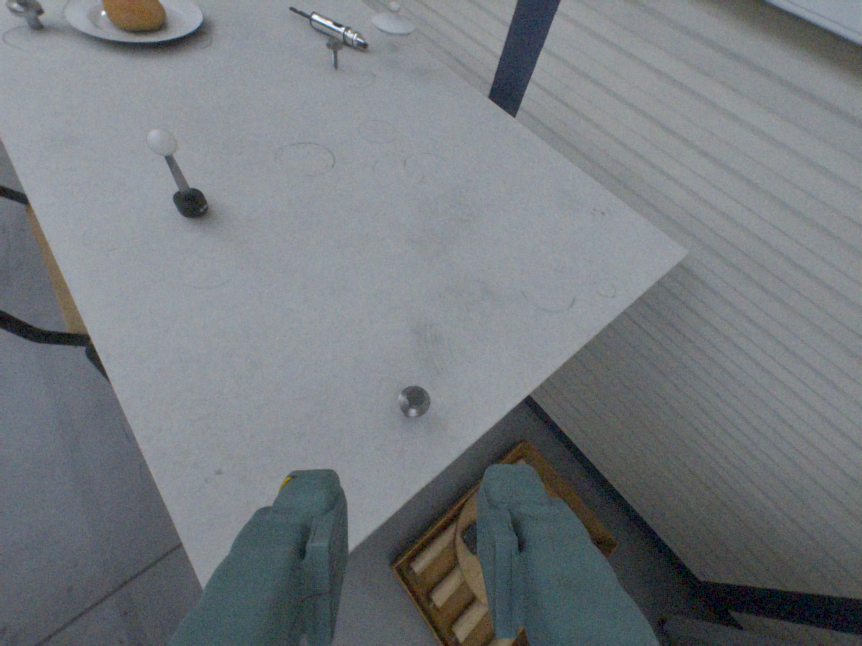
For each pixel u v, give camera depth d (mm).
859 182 419
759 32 423
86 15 595
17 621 749
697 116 501
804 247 481
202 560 270
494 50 686
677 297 640
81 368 1021
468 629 829
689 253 591
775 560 738
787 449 619
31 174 428
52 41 567
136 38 581
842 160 421
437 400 364
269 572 115
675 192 565
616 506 1061
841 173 426
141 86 546
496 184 562
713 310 604
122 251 394
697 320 631
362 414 345
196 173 472
